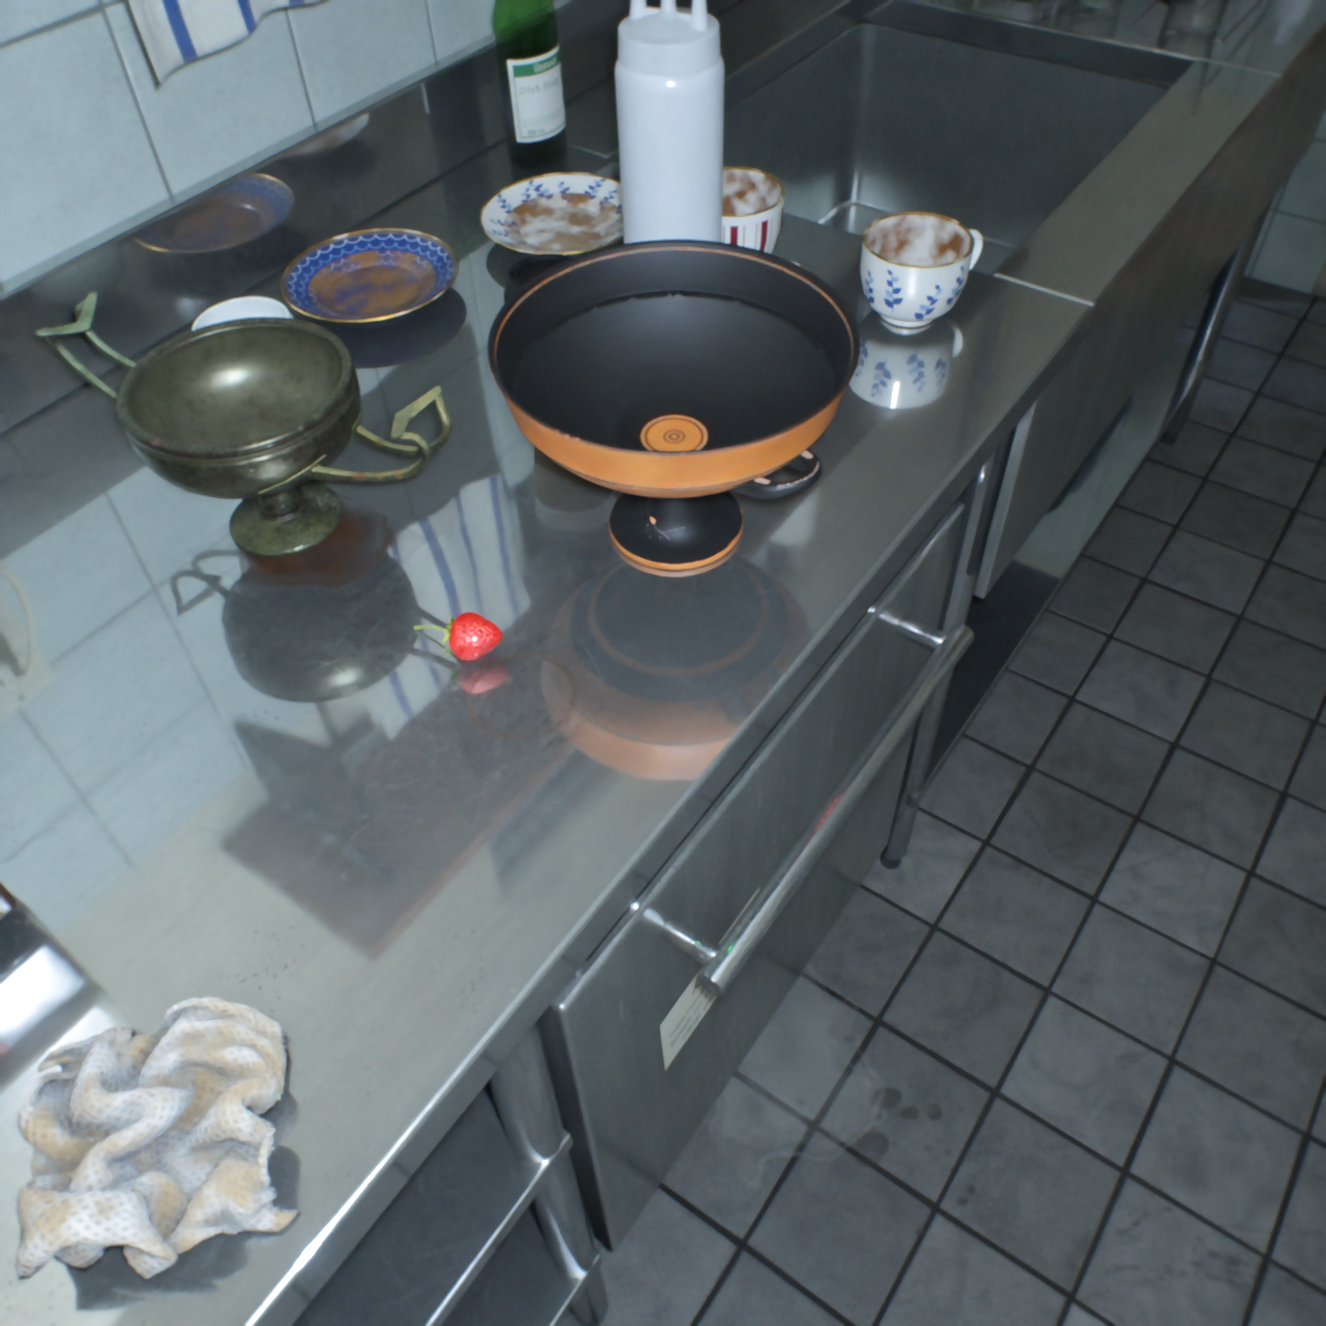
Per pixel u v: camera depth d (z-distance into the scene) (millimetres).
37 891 578
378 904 567
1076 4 1321
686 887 812
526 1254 1033
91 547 749
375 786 615
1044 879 1526
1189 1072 1351
